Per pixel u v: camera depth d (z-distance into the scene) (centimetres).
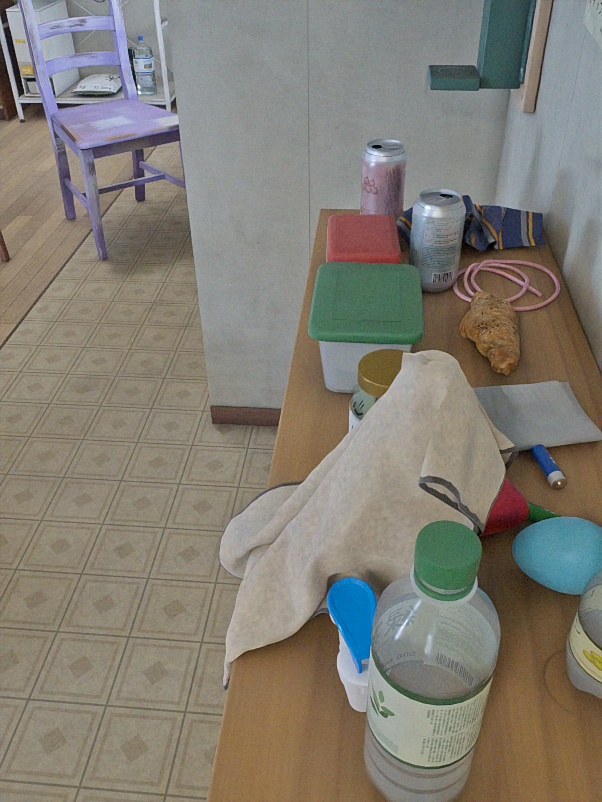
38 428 206.6
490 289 98.1
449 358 47.4
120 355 235.8
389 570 54.3
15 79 447.0
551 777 46.9
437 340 88.2
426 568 34.3
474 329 84.7
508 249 107.7
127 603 158.4
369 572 57.0
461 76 126.4
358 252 92.7
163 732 135.2
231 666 54.8
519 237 108.2
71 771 129.7
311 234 171.1
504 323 83.4
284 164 161.8
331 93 152.0
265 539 60.2
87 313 257.4
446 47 144.8
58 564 167.3
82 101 428.1
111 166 375.9
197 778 128.5
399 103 151.9
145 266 285.7
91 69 460.3
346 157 159.6
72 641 151.0
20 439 202.9
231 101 154.8
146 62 420.2
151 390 220.4
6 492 186.2
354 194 164.4
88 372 228.4
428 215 90.9
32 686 143.0
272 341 189.8
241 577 69.5
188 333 246.0
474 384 81.0
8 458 196.6
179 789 127.0
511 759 47.8
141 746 133.1
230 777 47.1
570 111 101.2
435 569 33.9
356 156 159.3
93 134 268.4
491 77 126.0
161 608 157.2
